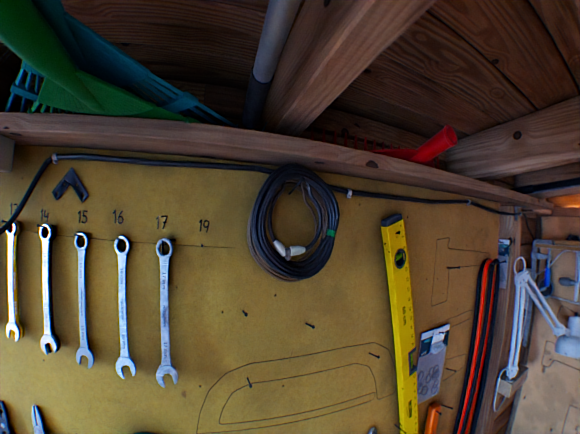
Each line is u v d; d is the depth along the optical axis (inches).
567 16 7.95
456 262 23.41
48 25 4.58
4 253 10.43
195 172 15.01
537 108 17.12
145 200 13.95
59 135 9.85
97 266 12.81
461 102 19.33
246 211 16.07
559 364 32.35
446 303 22.86
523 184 35.38
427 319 21.80
